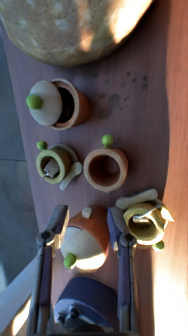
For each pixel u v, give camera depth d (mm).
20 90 238
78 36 141
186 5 136
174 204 192
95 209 222
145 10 129
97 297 270
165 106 164
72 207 267
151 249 226
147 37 153
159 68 156
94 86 189
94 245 172
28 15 149
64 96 186
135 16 128
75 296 275
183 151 170
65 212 121
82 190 246
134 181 205
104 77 181
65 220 116
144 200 189
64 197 268
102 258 179
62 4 138
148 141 182
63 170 202
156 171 189
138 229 196
